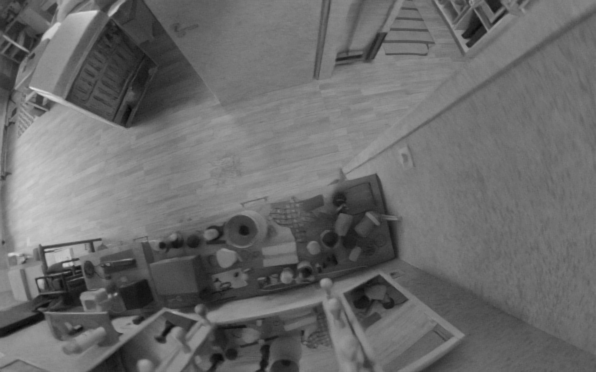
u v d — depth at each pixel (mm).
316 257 1160
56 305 858
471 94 424
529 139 301
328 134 1956
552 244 276
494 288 460
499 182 410
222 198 1928
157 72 2003
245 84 1738
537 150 288
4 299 1258
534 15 180
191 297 1147
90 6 1421
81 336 615
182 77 1996
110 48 1311
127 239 1908
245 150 1950
